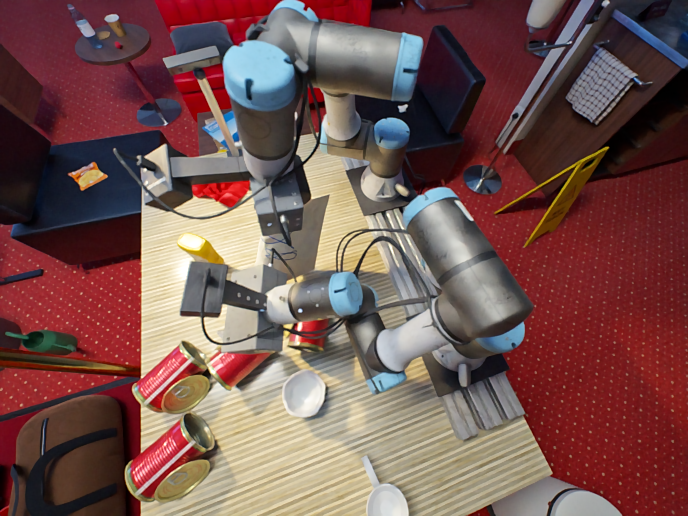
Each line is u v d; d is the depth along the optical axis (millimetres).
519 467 591
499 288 283
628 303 1657
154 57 2608
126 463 1060
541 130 1900
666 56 1226
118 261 1680
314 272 776
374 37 287
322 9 2164
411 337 370
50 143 1451
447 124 1561
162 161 337
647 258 1799
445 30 1510
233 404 627
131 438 1096
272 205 343
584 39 1472
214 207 864
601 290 1689
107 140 1539
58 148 1500
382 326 459
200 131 1575
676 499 1248
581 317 1610
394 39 286
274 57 254
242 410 623
